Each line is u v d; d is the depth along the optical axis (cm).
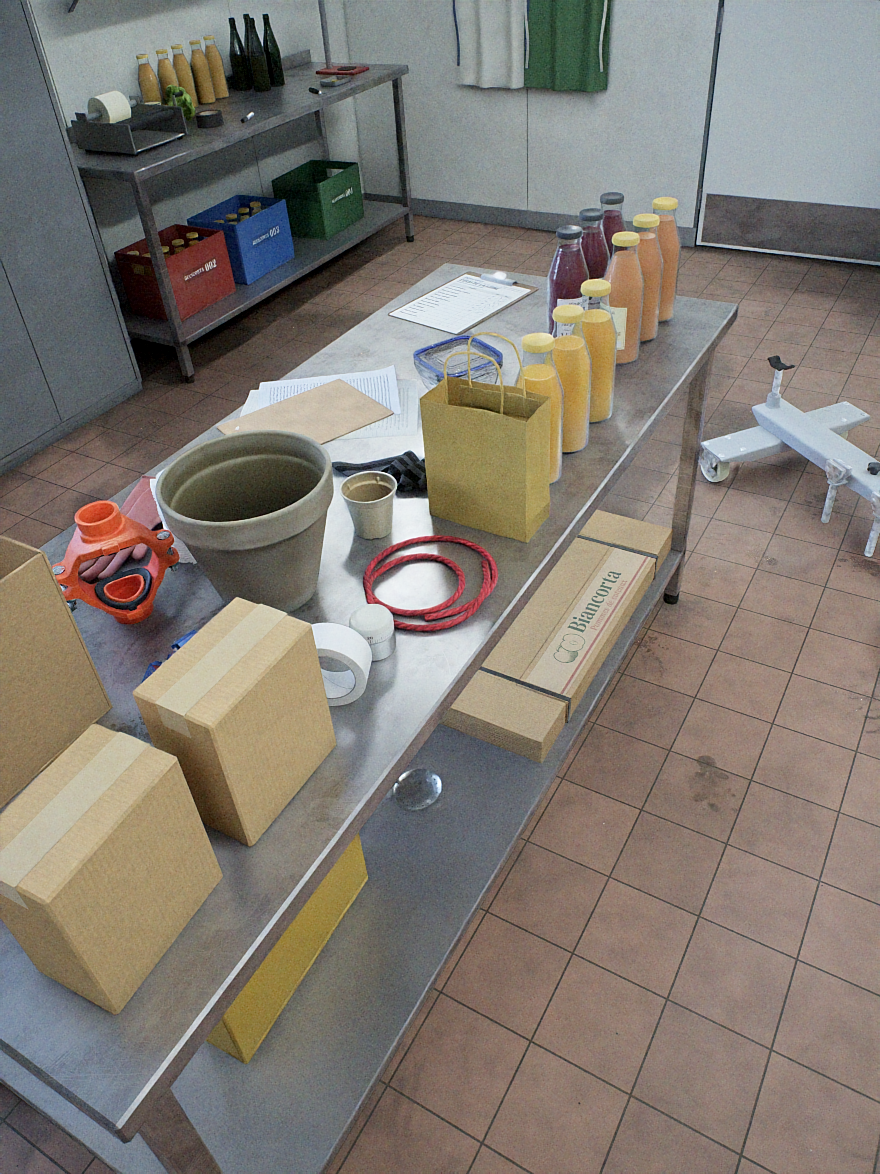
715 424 341.0
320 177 497.2
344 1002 159.6
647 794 213.1
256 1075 151.1
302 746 106.7
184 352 390.4
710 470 303.6
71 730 116.8
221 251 411.8
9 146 314.0
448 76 498.4
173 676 96.0
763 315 412.1
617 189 487.5
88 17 374.8
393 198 560.7
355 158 552.9
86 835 80.9
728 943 183.6
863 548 278.0
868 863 195.2
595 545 244.6
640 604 235.5
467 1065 168.8
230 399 384.8
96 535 124.8
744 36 416.9
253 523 116.9
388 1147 159.1
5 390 339.0
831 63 406.0
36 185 326.9
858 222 437.8
